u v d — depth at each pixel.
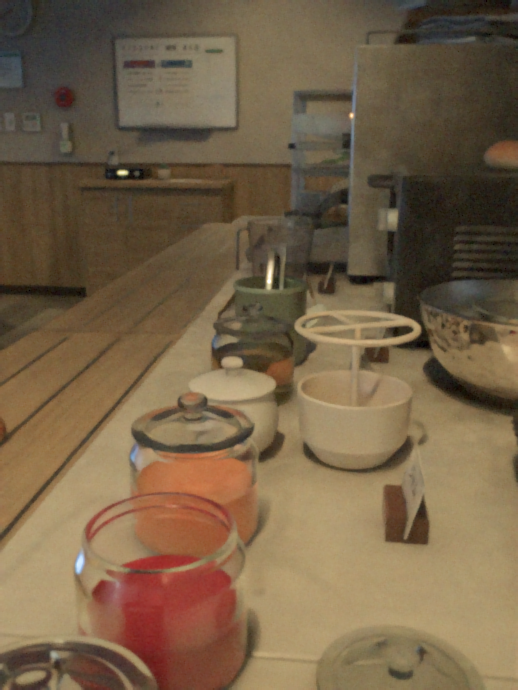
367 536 0.511
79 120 4.873
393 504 0.515
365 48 1.247
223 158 4.827
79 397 0.923
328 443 0.595
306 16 4.516
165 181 4.579
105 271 4.756
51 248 5.154
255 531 0.517
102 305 1.427
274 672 0.381
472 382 0.734
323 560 0.481
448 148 1.276
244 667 0.384
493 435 0.685
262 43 4.593
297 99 2.746
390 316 0.641
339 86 4.609
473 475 0.604
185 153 4.848
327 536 0.510
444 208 0.893
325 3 4.482
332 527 0.522
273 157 4.785
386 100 1.266
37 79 4.830
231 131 4.771
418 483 0.497
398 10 2.248
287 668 0.383
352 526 0.524
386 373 0.864
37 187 5.041
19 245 5.178
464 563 0.479
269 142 4.761
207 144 4.814
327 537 0.509
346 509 0.548
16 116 4.918
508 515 0.540
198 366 0.888
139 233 4.655
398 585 0.455
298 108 2.755
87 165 4.951
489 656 0.393
